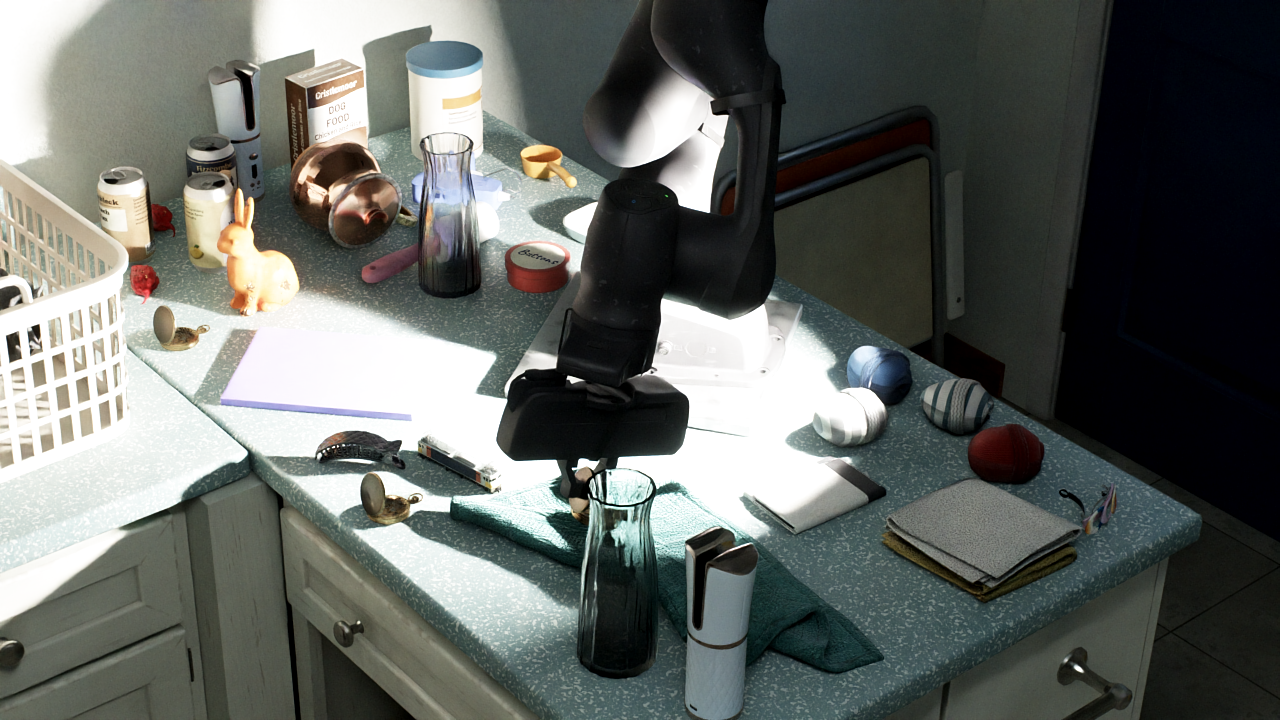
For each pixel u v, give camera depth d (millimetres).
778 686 2089
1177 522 2335
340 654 2615
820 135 3814
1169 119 3718
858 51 3784
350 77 2959
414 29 3138
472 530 2306
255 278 2667
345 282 2773
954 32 3931
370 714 2695
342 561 2358
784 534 2306
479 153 3097
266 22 2970
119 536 2394
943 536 2255
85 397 2518
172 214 2930
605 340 2044
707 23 2071
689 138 2468
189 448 2435
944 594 2219
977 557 2218
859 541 2297
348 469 2403
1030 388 4172
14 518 2314
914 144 3920
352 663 2636
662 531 2302
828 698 2074
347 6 3045
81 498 2348
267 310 2694
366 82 3123
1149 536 2312
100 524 2342
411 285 2768
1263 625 3628
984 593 2207
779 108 2112
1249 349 3738
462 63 3015
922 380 2582
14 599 2335
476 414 2504
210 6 2902
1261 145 3578
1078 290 4010
